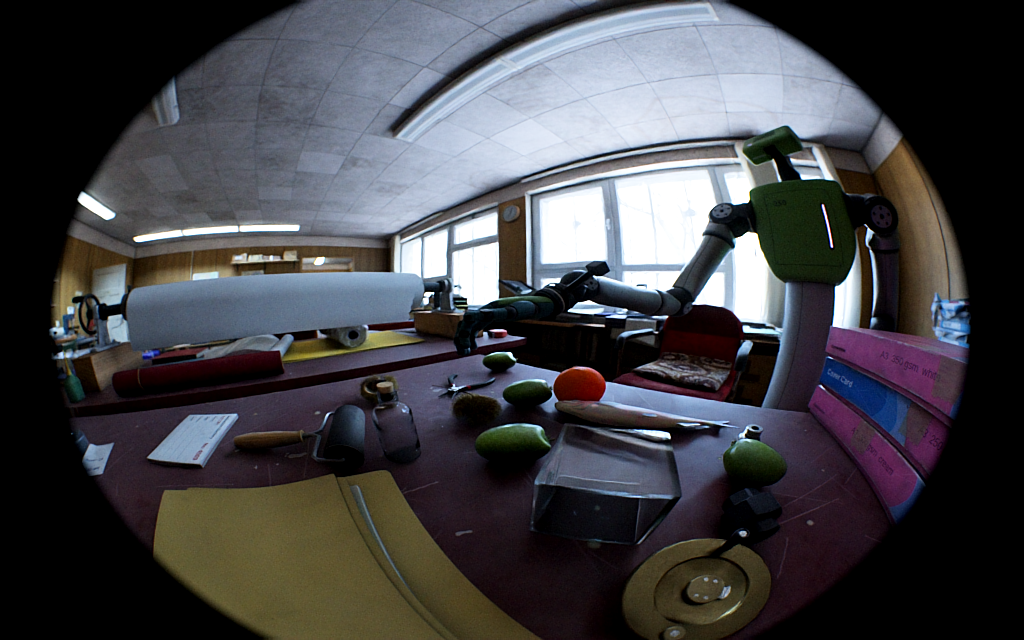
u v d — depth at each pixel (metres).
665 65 0.480
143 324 0.169
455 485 0.179
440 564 0.076
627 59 0.522
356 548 0.071
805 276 0.303
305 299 0.520
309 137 1.154
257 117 0.576
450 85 0.885
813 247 0.265
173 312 0.244
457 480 0.186
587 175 2.206
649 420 0.255
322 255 4.604
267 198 2.039
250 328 0.418
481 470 0.204
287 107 0.642
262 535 0.050
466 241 3.818
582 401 0.307
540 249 2.925
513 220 2.985
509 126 1.532
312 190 2.256
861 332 0.106
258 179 1.500
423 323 0.971
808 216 0.249
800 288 0.341
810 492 0.070
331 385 0.402
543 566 0.087
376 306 0.672
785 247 0.332
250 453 0.153
